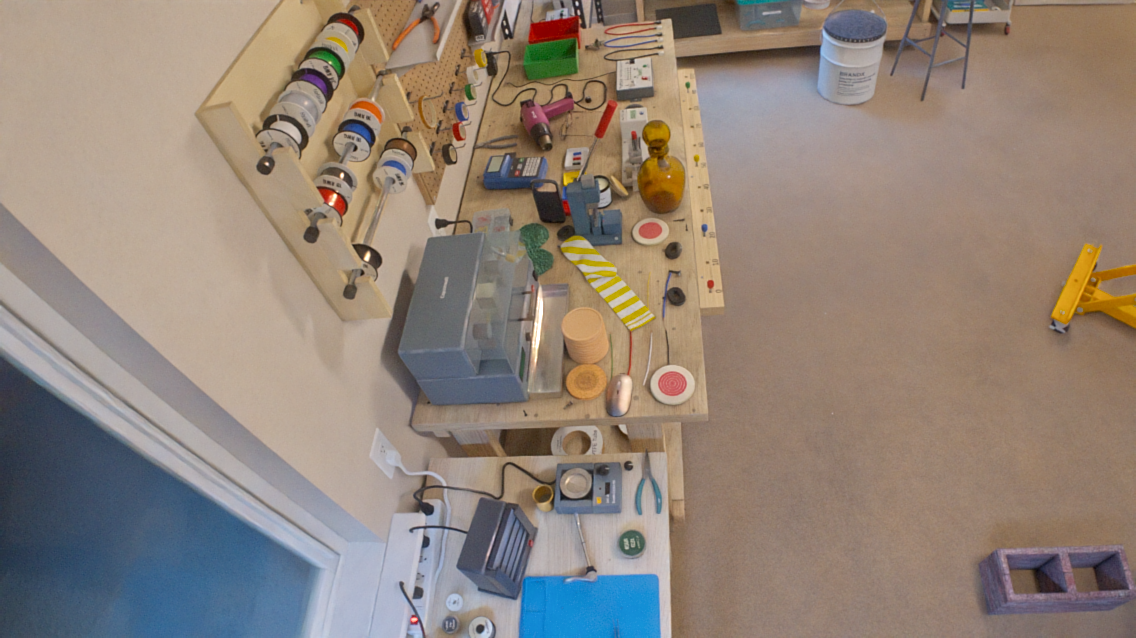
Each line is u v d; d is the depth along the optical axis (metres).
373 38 1.215
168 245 0.802
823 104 3.390
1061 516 1.932
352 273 1.170
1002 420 2.169
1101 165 2.811
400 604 1.281
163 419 0.884
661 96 2.133
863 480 2.140
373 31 1.203
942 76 3.395
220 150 0.906
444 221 1.753
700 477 2.253
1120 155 2.831
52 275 0.657
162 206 0.792
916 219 2.793
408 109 1.355
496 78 2.383
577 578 1.344
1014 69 3.349
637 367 1.499
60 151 0.634
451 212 1.912
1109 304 2.186
